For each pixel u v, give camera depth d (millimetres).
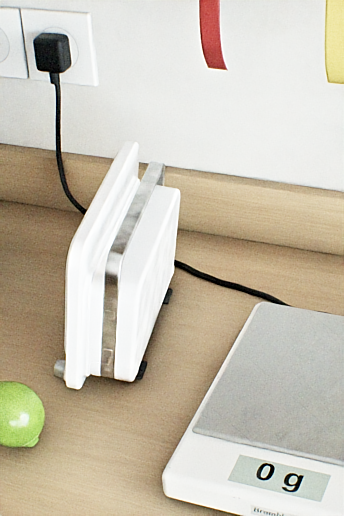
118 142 1132
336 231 1062
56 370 913
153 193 973
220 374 880
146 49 1052
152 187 930
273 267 1068
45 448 863
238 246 1105
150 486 820
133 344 881
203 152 1097
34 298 1046
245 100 1042
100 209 874
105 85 1097
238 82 1034
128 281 858
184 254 1098
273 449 795
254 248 1100
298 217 1071
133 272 868
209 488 773
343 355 881
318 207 1054
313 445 792
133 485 822
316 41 976
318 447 790
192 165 1112
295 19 971
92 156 1147
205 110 1067
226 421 821
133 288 855
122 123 1116
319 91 1004
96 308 866
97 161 1137
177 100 1073
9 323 1013
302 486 764
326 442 794
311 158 1051
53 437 874
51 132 1160
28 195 1196
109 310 864
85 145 1152
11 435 836
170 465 792
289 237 1089
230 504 773
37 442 870
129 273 867
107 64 1081
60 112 1110
